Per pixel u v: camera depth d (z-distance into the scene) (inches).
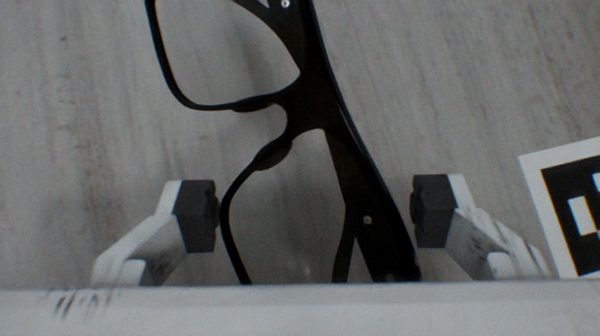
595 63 11.14
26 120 9.39
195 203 5.36
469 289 3.93
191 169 9.52
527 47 11.04
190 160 9.56
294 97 5.29
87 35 9.95
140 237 4.93
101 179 9.28
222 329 3.71
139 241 4.88
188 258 9.10
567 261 9.89
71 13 10.03
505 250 4.60
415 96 10.43
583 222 10.14
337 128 5.10
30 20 9.90
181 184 5.61
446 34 10.88
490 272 4.44
